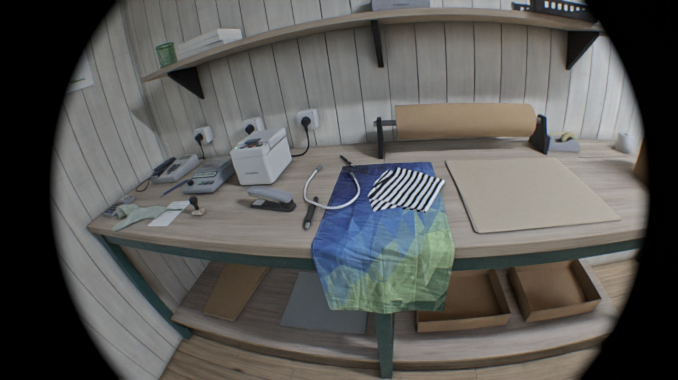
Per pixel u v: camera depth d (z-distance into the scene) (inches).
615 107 28.85
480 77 32.54
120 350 30.36
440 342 34.83
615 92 27.63
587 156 27.69
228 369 40.71
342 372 39.84
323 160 36.52
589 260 46.46
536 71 30.07
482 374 34.63
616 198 18.84
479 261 20.35
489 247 17.91
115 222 28.52
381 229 21.39
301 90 37.85
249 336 39.44
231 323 41.98
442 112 30.54
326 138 41.56
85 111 28.31
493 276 41.87
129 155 38.61
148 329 38.21
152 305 40.05
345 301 23.54
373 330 38.86
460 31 29.72
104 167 33.05
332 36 32.92
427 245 18.92
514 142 34.42
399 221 22.08
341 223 22.93
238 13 32.16
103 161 32.81
